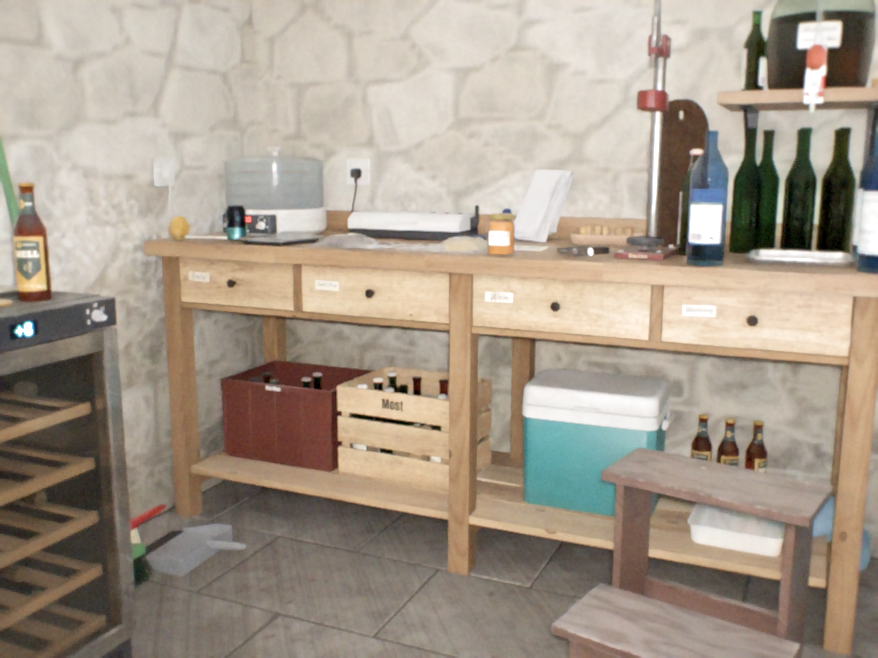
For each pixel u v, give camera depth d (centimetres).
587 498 236.0
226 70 293.0
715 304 199.1
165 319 265.6
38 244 166.4
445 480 249.3
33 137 224.7
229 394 276.5
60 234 234.7
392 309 233.6
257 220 265.8
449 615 216.6
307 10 294.7
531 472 240.8
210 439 298.8
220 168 292.6
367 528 268.2
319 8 293.0
